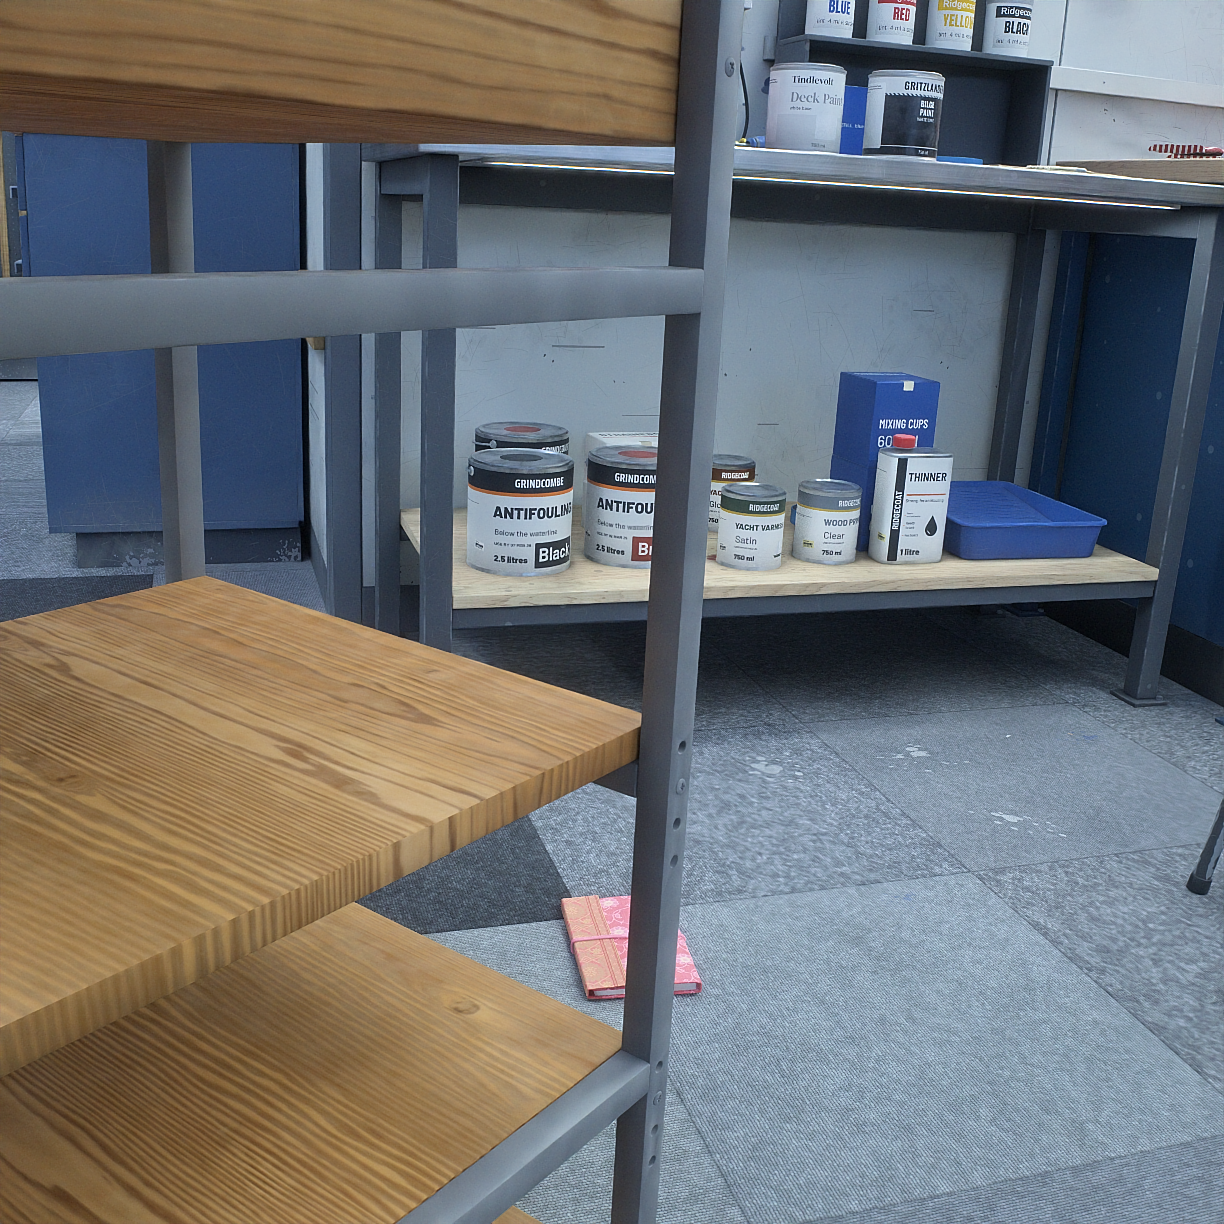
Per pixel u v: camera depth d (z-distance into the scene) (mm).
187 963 529
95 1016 497
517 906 1496
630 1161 847
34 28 394
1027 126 2352
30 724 726
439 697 798
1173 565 2167
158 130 749
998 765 1951
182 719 745
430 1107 768
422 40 521
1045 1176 1099
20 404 4700
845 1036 1284
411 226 2207
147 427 2658
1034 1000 1356
